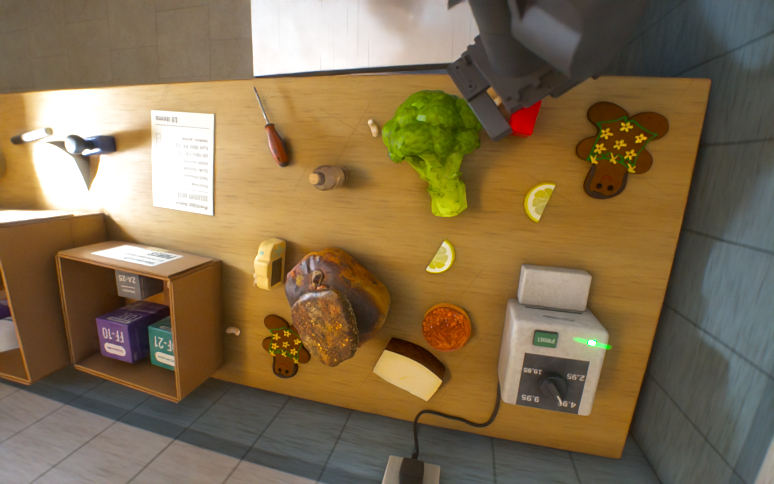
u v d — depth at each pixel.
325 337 0.494
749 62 0.429
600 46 0.198
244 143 0.613
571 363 0.457
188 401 0.675
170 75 1.595
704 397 0.459
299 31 0.619
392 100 0.537
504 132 0.325
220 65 1.524
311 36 0.616
